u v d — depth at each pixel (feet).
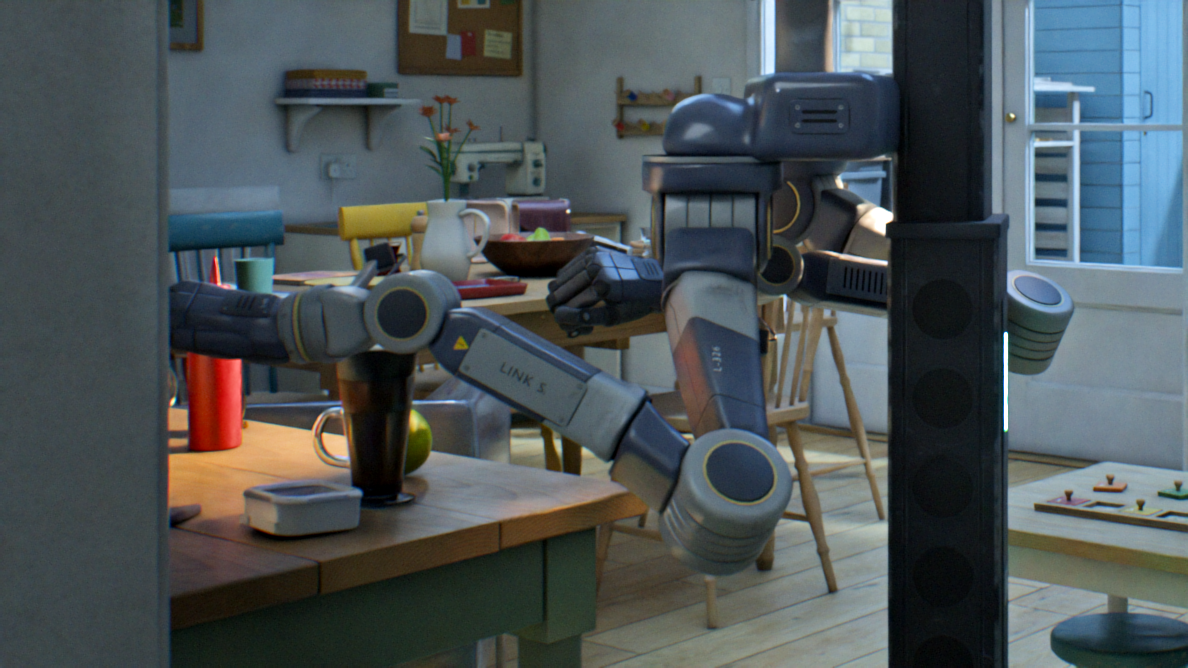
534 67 23.831
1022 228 20.285
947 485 5.994
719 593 14.476
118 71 4.203
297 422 8.772
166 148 4.318
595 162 23.163
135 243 4.235
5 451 3.996
